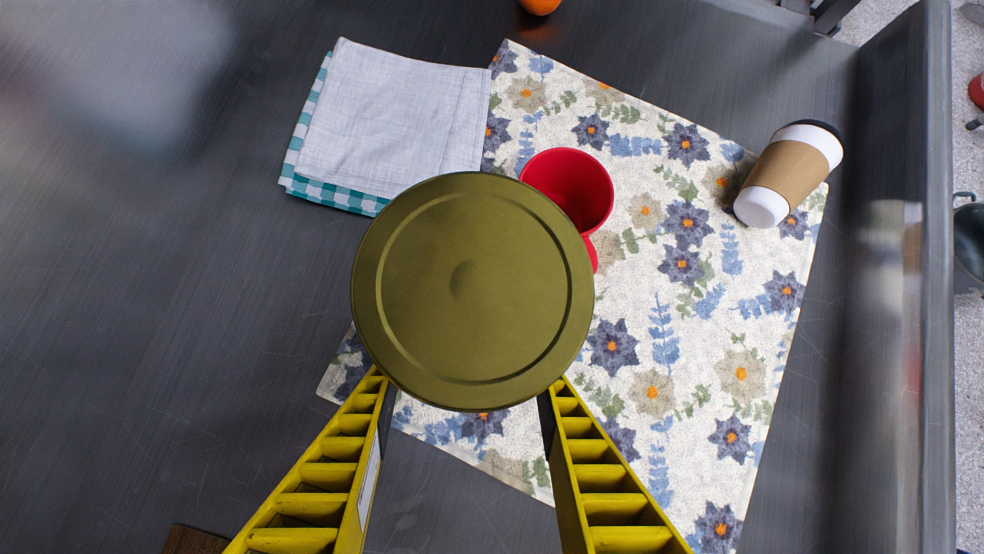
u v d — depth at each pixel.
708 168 0.443
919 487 0.315
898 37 0.450
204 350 0.370
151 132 0.312
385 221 0.135
